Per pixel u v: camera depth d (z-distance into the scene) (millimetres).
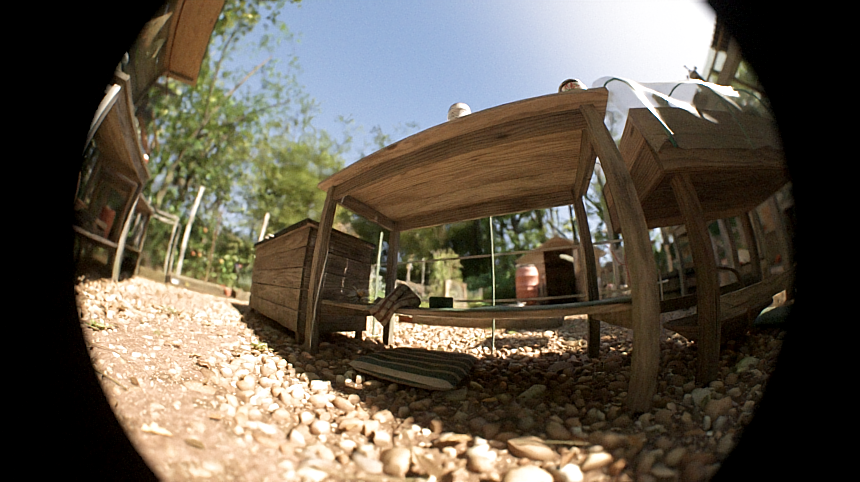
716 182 216
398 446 238
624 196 306
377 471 168
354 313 884
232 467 68
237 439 115
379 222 1119
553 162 650
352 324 1044
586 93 356
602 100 358
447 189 892
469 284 10267
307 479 109
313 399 322
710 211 345
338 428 259
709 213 359
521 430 268
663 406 163
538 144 578
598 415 231
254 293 1203
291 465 123
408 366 546
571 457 143
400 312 556
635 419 180
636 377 214
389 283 1138
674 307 435
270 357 504
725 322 155
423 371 511
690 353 271
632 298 284
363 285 1165
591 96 359
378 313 536
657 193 360
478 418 310
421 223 1159
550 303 7400
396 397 440
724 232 382
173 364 170
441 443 243
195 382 171
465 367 581
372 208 1079
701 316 190
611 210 676
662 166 277
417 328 1951
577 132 492
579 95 369
